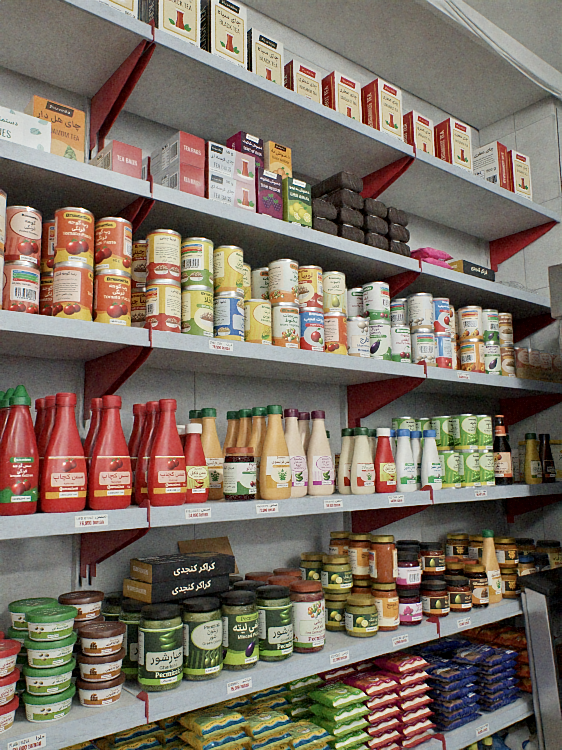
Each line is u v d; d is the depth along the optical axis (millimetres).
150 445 1318
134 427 1374
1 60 1411
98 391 1402
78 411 1459
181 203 1333
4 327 1079
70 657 1121
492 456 1979
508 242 2555
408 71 2308
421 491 1720
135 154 1294
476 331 2010
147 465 1305
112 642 1162
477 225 2446
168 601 1361
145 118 1687
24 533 1060
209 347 1340
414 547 1837
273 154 1636
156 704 1178
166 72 1465
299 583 1490
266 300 1478
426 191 2132
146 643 1221
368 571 1691
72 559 1425
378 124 1814
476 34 2058
